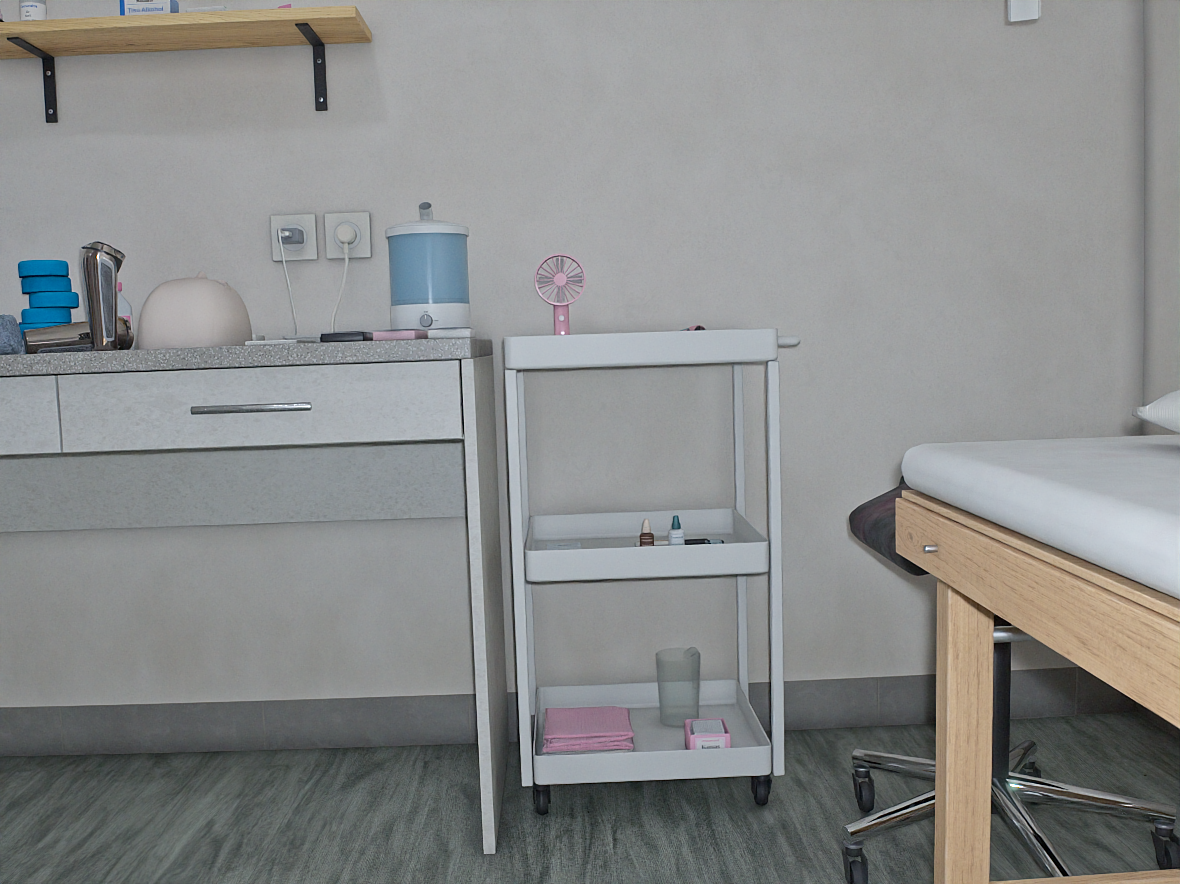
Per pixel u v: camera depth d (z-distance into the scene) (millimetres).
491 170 1987
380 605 2059
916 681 2096
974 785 1021
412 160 1982
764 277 2016
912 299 2026
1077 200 2015
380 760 2013
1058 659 2099
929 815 1494
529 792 1848
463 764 1983
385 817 1764
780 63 1980
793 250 2013
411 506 2020
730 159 1994
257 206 1984
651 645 2078
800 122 1991
